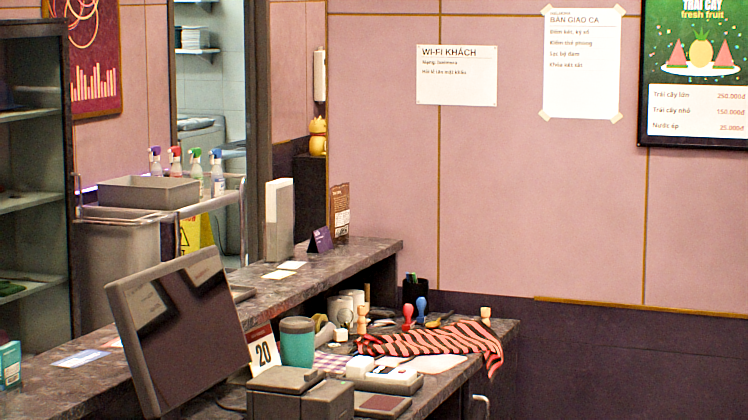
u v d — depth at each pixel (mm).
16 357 2418
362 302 3674
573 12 3569
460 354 3343
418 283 3699
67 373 2493
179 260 2461
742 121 3442
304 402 2672
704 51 3450
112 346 2680
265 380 2725
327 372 3188
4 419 2228
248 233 7485
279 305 3061
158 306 2358
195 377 2408
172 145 6371
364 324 3543
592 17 3552
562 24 3586
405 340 3397
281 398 2690
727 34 3421
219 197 5805
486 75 3687
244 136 8951
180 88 9077
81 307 5360
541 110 3644
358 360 3068
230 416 2861
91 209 5523
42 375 2481
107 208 5492
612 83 3560
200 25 8943
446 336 3483
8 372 2395
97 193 5610
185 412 2888
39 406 2297
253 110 7338
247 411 2725
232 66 8902
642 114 3535
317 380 2756
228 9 8846
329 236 3695
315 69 7882
